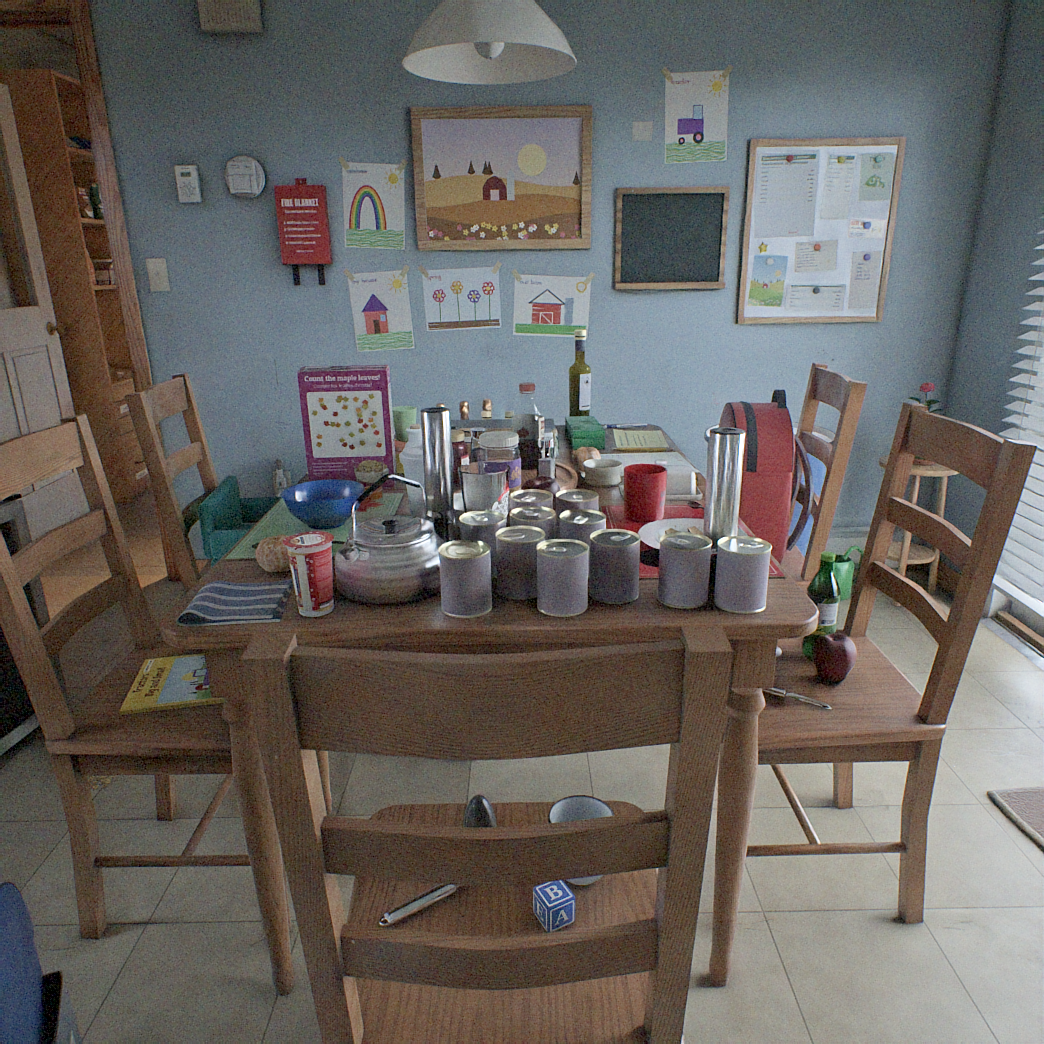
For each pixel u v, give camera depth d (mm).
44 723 1330
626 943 729
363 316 2854
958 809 1806
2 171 3472
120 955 1452
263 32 2556
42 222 3775
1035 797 1827
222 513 2001
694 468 1861
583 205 2720
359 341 2883
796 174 2705
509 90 2620
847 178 2711
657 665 594
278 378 2925
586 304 2849
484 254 2789
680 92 2627
